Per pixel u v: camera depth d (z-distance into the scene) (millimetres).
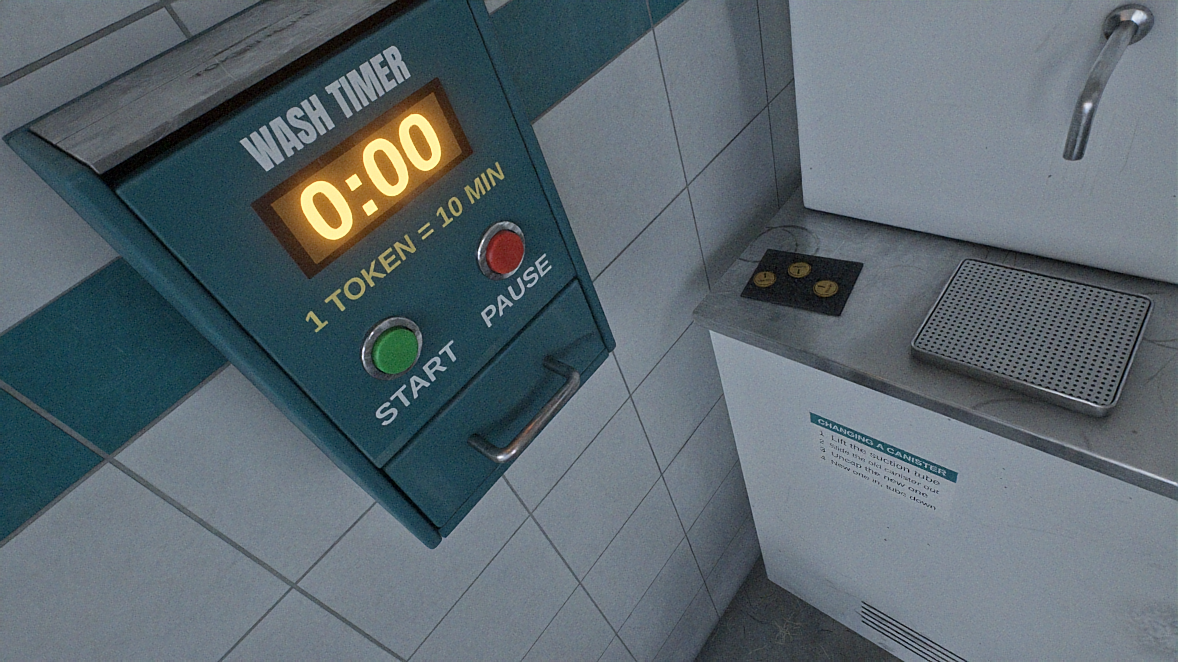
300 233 315
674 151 761
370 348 362
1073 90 570
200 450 451
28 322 358
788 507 1018
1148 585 621
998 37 579
